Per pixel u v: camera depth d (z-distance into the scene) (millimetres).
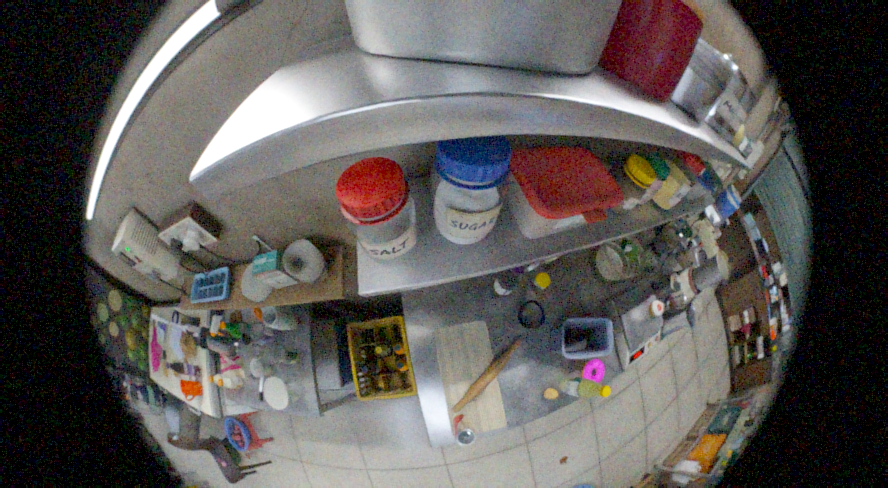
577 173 320
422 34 73
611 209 414
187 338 490
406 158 401
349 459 932
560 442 1009
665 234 838
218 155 58
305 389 604
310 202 431
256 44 135
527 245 365
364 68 89
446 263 347
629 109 82
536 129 89
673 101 139
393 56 99
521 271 575
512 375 633
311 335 749
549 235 376
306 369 646
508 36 68
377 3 62
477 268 343
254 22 106
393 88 72
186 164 207
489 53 77
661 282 675
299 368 644
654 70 93
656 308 588
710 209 1180
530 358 660
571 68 85
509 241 368
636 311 633
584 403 1155
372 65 91
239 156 60
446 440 517
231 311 715
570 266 835
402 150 382
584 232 381
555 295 775
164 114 103
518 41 70
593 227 387
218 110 178
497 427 537
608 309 705
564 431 1055
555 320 726
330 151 77
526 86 77
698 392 875
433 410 573
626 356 582
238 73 154
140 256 174
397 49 85
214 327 482
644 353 590
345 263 725
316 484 732
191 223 277
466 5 57
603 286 787
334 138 72
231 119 78
